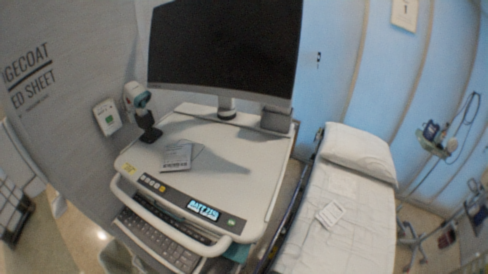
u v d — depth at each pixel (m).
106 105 0.462
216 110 0.699
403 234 0.930
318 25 1.013
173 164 0.460
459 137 0.551
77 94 0.362
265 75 0.364
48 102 0.271
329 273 0.502
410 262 0.669
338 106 1.326
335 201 0.772
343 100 1.266
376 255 0.501
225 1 0.326
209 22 0.364
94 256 0.948
